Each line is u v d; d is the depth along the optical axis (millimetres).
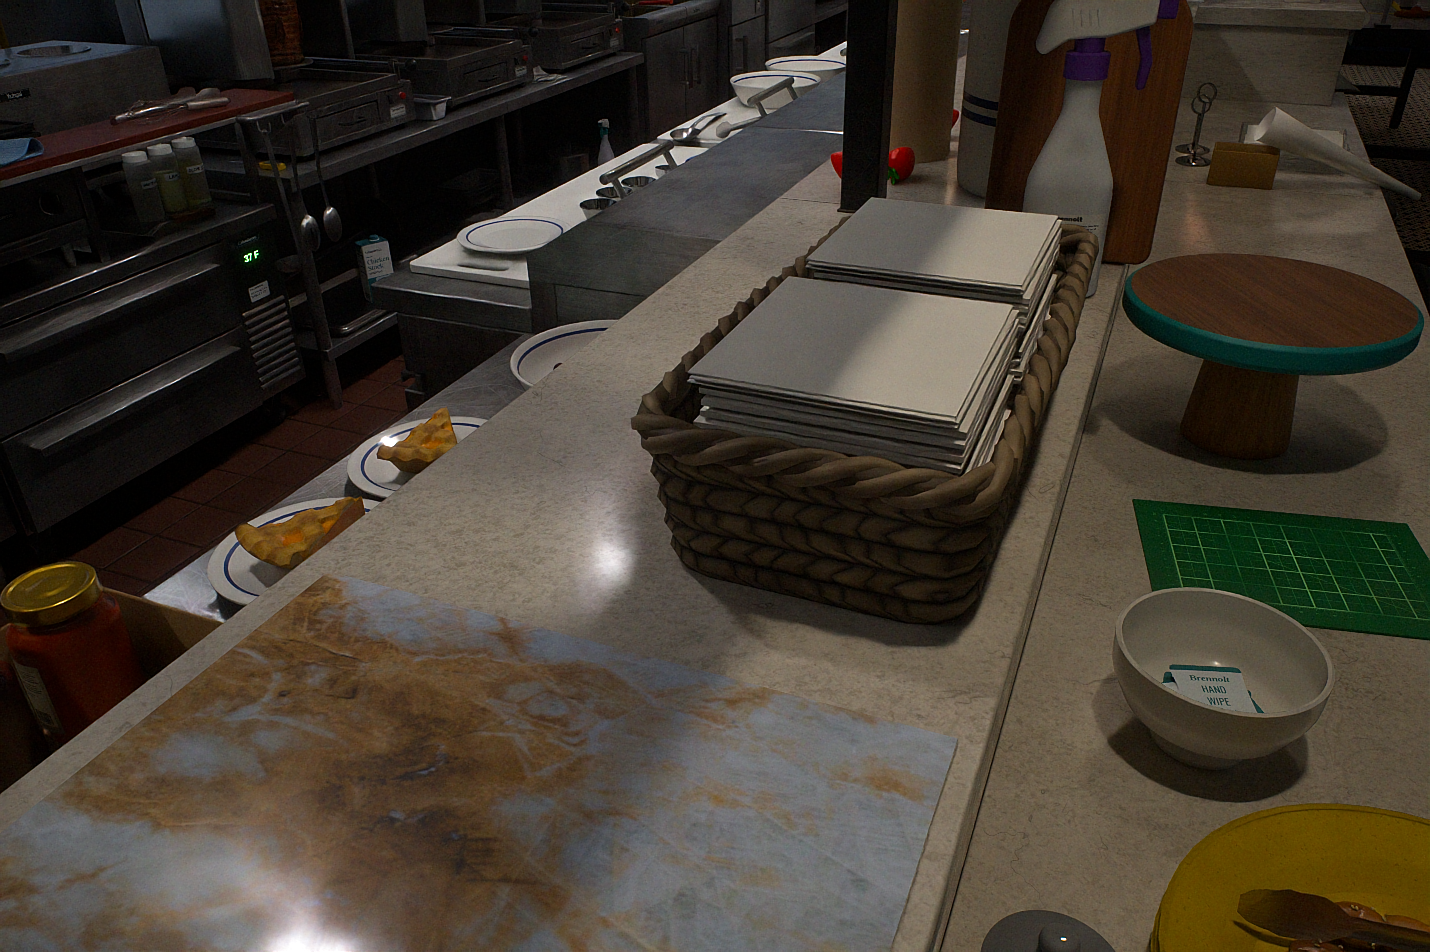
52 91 2584
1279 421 1087
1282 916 590
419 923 384
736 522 531
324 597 554
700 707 478
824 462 491
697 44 5040
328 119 3107
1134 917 637
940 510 481
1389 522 993
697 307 899
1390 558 944
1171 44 899
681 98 5106
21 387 2359
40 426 2417
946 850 409
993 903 647
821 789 435
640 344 834
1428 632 855
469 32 4277
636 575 568
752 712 475
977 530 493
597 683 493
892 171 1208
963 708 476
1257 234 1732
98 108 2700
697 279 958
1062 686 812
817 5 6869
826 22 7267
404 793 437
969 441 507
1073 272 687
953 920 637
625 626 531
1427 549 960
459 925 383
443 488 650
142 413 2659
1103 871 666
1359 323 1004
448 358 1611
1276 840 640
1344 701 793
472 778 444
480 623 533
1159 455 1115
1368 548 958
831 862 404
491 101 3781
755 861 405
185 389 2766
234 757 456
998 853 679
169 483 2942
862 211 762
